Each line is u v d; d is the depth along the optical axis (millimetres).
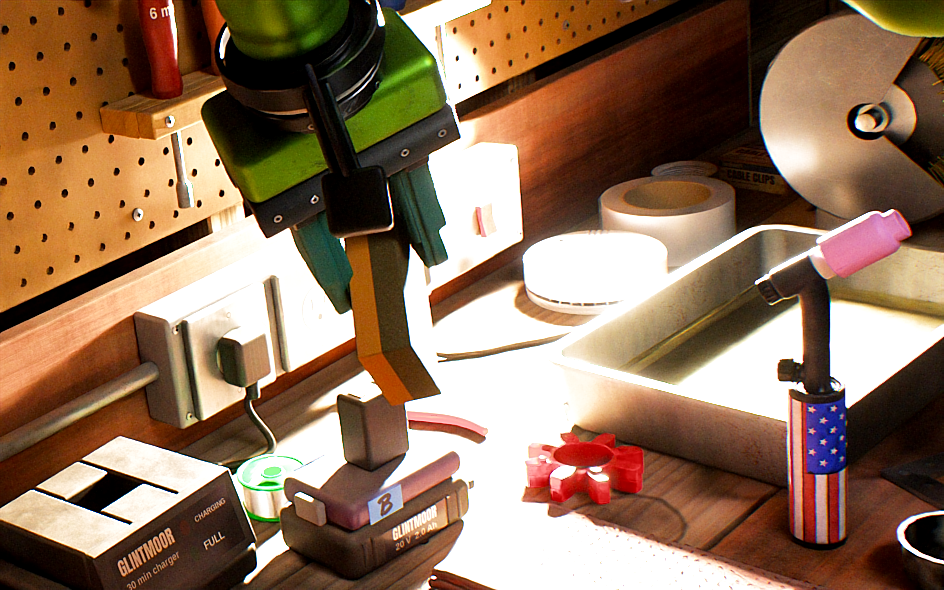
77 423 1142
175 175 1160
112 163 1119
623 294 1290
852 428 990
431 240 703
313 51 605
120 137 1120
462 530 1023
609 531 975
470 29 1354
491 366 1245
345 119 623
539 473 1043
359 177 565
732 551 944
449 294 1401
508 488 1062
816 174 1278
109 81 1105
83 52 1086
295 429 1205
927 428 1034
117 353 1156
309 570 1011
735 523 978
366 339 687
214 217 1232
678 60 1581
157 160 1146
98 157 1110
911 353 1014
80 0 1077
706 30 1605
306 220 672
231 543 995
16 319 1246
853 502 970
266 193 643
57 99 1078
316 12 590
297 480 1017
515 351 1263
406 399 713
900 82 1217
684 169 1510
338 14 599
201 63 1158
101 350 1146
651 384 1040
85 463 1052
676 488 1023
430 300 1385
